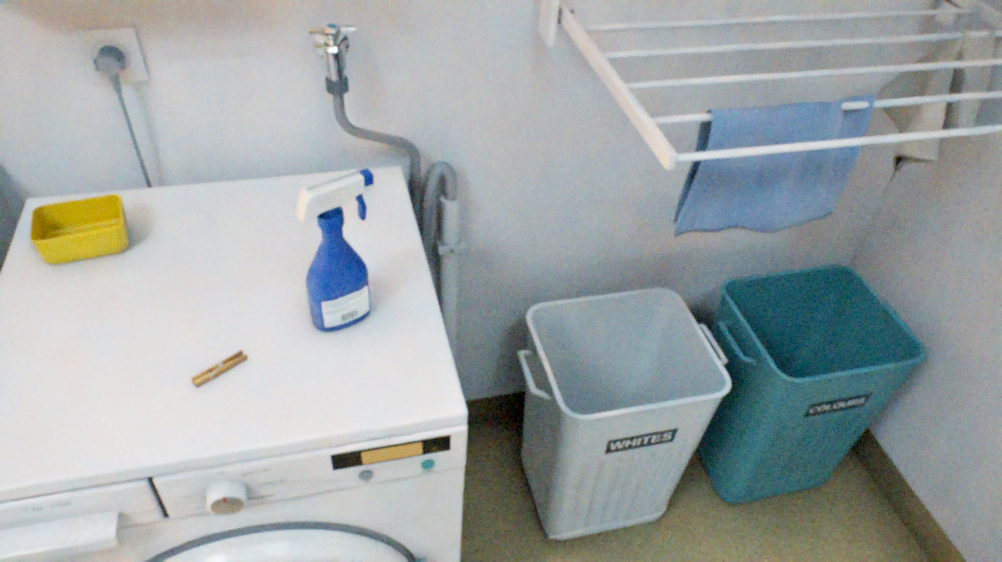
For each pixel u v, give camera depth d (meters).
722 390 1.437
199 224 1.156
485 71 1.280
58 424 0.871
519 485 1.828
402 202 1.232
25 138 1.160
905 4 1.388
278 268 1.094
